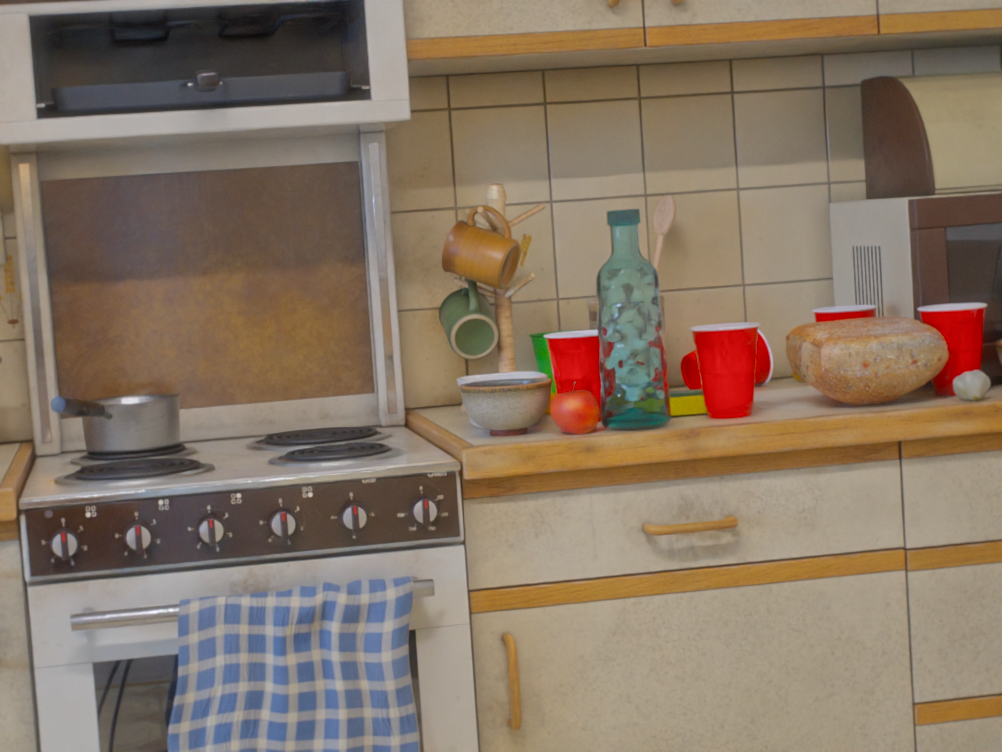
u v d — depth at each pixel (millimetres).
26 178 3028
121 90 2798
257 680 2552
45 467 2906
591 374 2838
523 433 2763
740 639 2765
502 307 3101
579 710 2732
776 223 3334
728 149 3313
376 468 2639
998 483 2816
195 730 2543
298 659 2555
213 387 3129
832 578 2783
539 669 2719
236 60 3106
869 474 2783
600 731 2738
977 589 2820
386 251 3129
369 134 3114
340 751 2557
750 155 3320
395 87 2831
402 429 3100
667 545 2739
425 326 3244
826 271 3354
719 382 2775
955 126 3043
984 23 3045
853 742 2802
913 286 2978
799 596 2776
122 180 3087
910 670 2820
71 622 2510
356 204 3151
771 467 2756
